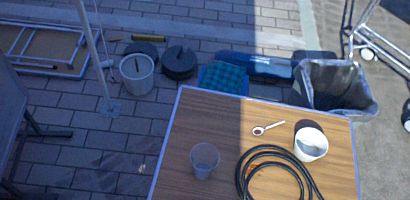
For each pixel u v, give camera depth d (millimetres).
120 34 2143
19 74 1873
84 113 1760
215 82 1517
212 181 1034
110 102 1726
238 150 1110
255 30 2291
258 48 2186
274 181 1051
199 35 2206
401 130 1893
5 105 1247
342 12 2518
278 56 2159
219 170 1059
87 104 1796
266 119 1199
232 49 2157
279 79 1983
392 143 1832
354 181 1074
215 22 2301
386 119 1931
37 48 1980
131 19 2238
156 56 1995
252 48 2180
